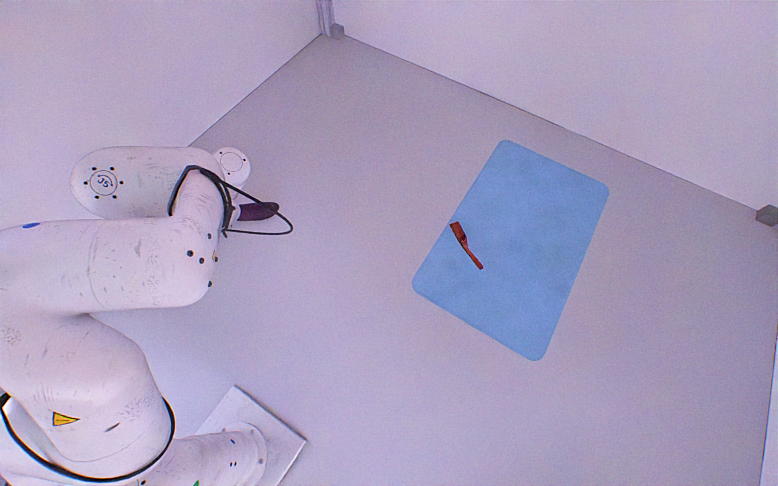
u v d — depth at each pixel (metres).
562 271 0.866
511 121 1.099
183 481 0.408
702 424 0.717
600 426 0.712
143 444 0.348
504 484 0.665
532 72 1.010
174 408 0.716
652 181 1.000
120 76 0.790
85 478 0.329
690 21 0.737
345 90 1.151
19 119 0.678
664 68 0.826
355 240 0.899
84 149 0.800
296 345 0.778
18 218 0.755
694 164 0.957
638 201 0.968
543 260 0.879
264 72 1.148
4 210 0.727
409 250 0.889
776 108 0.769
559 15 0.861
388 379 0.749
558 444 0.697
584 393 0.740
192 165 0.357
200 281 0.321
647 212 0.951
